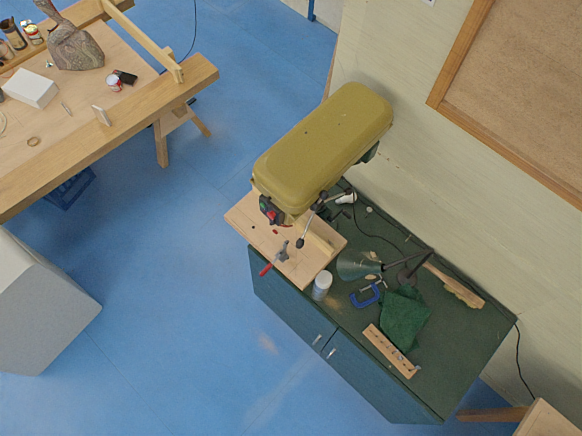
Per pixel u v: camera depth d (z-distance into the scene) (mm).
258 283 2353
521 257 1568
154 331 2615
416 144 1565
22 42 2650
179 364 2538
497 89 1159
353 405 2463
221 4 3829
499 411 1984
